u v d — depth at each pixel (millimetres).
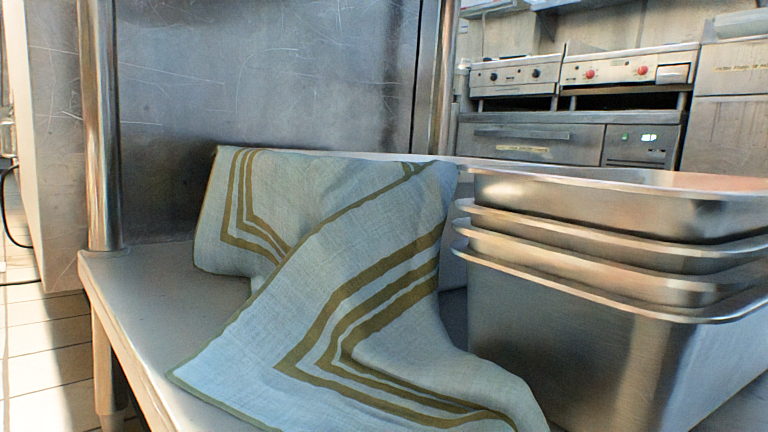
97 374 628
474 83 2829
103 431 671
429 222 397
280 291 371
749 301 244
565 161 2329
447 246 512
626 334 240
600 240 246
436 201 407
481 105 2878
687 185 473
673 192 209
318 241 368
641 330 235
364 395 310
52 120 629
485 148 2713
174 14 698
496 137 2648
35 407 718
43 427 673
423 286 389
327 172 383
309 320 364
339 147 925
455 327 442
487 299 315
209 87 748
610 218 243
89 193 586
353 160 391
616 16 2950
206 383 314
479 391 283
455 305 502
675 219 222
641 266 232
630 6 2883
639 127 2057
